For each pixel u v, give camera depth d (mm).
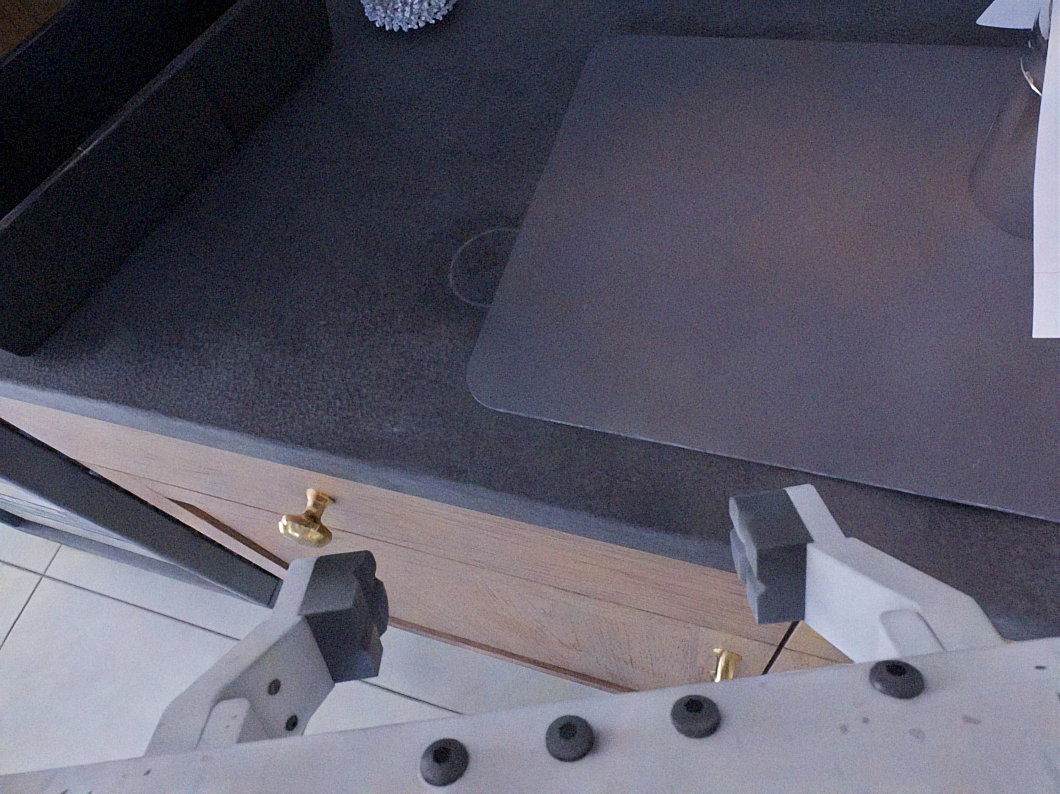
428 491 344
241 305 406
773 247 356
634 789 80
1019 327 313
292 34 465
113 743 1166
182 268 428
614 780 82
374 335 378
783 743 82
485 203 409
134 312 418
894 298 330
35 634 1284
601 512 310
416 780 86
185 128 429
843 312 332
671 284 356
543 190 401
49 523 1233
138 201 426
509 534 417
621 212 384
